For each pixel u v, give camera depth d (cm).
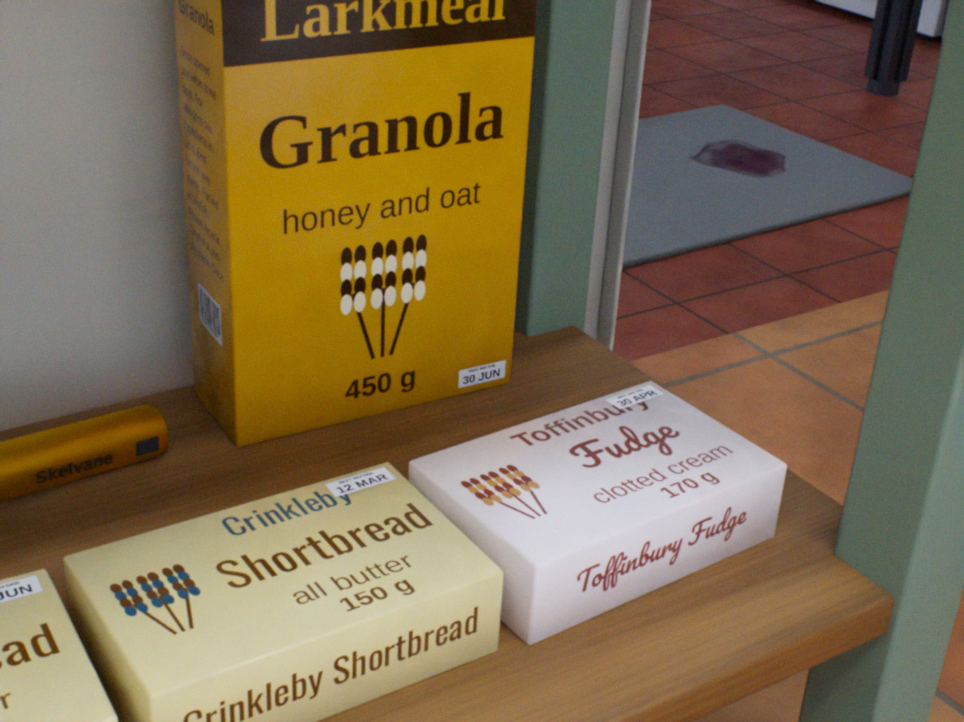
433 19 65.2
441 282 72.2
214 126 63.4
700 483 61.7
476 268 73.0
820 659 60.5
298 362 69.8
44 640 50.0
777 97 198.1
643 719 54.8
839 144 180.4
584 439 64.6
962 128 53.3
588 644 57.9
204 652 49.9
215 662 49.4
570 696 55.0
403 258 70.3
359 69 64.3
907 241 56.8
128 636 50.4
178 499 65.8
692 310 132.7
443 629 54.6
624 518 58.9
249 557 55.1
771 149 174.6
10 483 63.2
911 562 60.7
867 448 61.3
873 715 64.9
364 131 65.9
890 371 59.2
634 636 58.5
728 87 201.4
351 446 70.9
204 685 48.8
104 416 67.0
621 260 92.9
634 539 58.8
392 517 58.1
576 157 79.2
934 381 57.3
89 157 70.6
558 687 55.4
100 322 75.0
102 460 65.9
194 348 73.3
